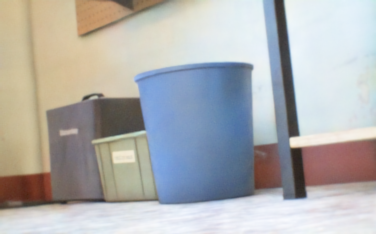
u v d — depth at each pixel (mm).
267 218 885
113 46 2397
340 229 658
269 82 1850
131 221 1095
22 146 2777
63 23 2649
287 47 1245
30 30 2850
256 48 1881
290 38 1788
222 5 1976
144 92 1557
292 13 1779
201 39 2049
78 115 2147
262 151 1880
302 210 956
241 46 1924
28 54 2834
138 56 2289
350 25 1642
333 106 1692
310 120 1748
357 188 1375
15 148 2759
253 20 1885
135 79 1584
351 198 1093
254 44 1886
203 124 1496
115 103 2121
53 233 993
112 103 2114
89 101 2102
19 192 2749
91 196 2110
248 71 1567
